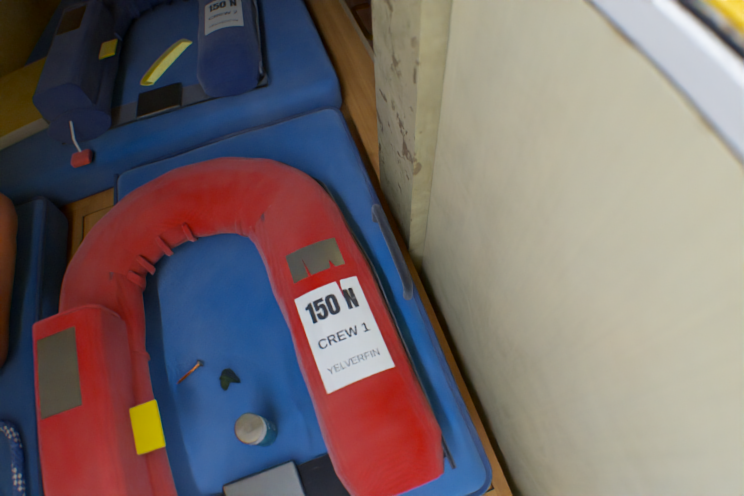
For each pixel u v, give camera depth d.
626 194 0.166
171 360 0.410
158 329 0.427
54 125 0.512
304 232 0.411
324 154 0.536
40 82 0.482
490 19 0.221
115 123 0.566
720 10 0.108
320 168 0.527
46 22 0.795
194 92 0.590
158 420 0.319
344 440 0.326
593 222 0.194
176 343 0.419
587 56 0.161
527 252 0.272
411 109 0.346
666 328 0.164
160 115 0.576
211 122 0.576
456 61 0.280
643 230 0.162
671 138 0.134
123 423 0.308
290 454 0.370
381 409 0.333
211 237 0.477
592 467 0.263
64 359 0.308
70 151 0.549
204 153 0.541
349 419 0.331
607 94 0.158
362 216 0.493
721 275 0.130
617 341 0.202
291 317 0.381
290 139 0.551
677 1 0.116
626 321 0.190
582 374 0.246
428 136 0.366
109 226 0.419
